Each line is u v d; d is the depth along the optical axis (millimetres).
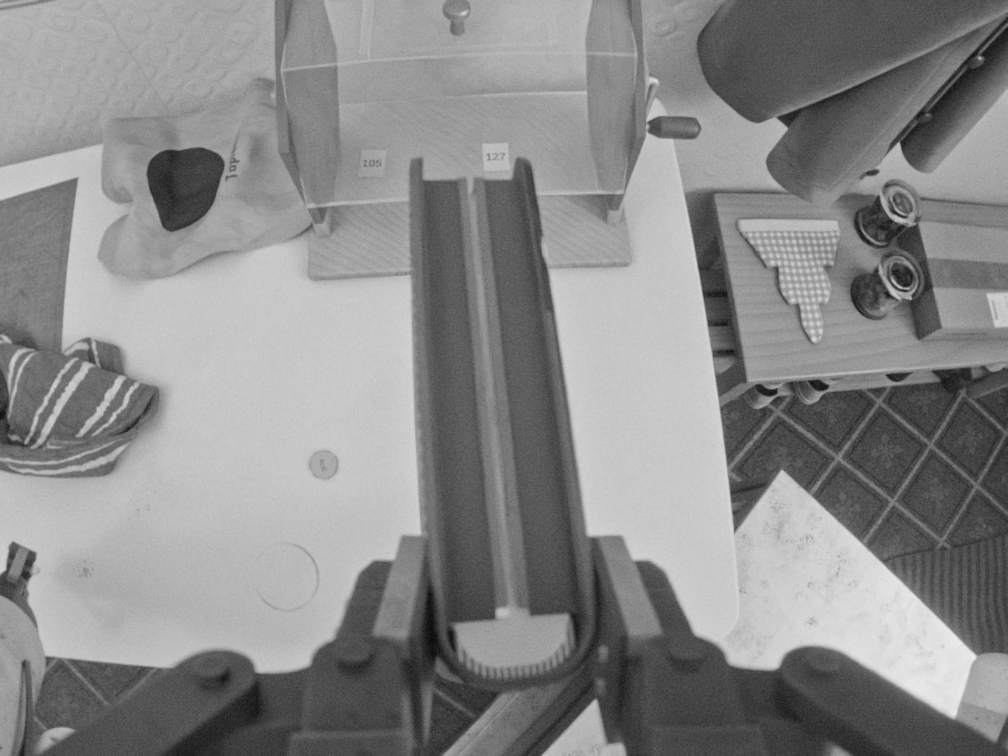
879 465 1360
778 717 76
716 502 597
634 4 409
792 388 1318
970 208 1010
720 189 1019
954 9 377
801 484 1346
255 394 608
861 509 1336
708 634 568
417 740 95
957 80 508
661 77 740
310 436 601
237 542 575
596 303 639
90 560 563
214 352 617
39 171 664
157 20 555
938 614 1273
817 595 691
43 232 643
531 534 115
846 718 68
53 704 1170
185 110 709
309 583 569
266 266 639
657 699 75
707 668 81
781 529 708
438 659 129
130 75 625
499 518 115
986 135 826
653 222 662
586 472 601
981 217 1007
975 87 493
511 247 140
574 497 114
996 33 412
